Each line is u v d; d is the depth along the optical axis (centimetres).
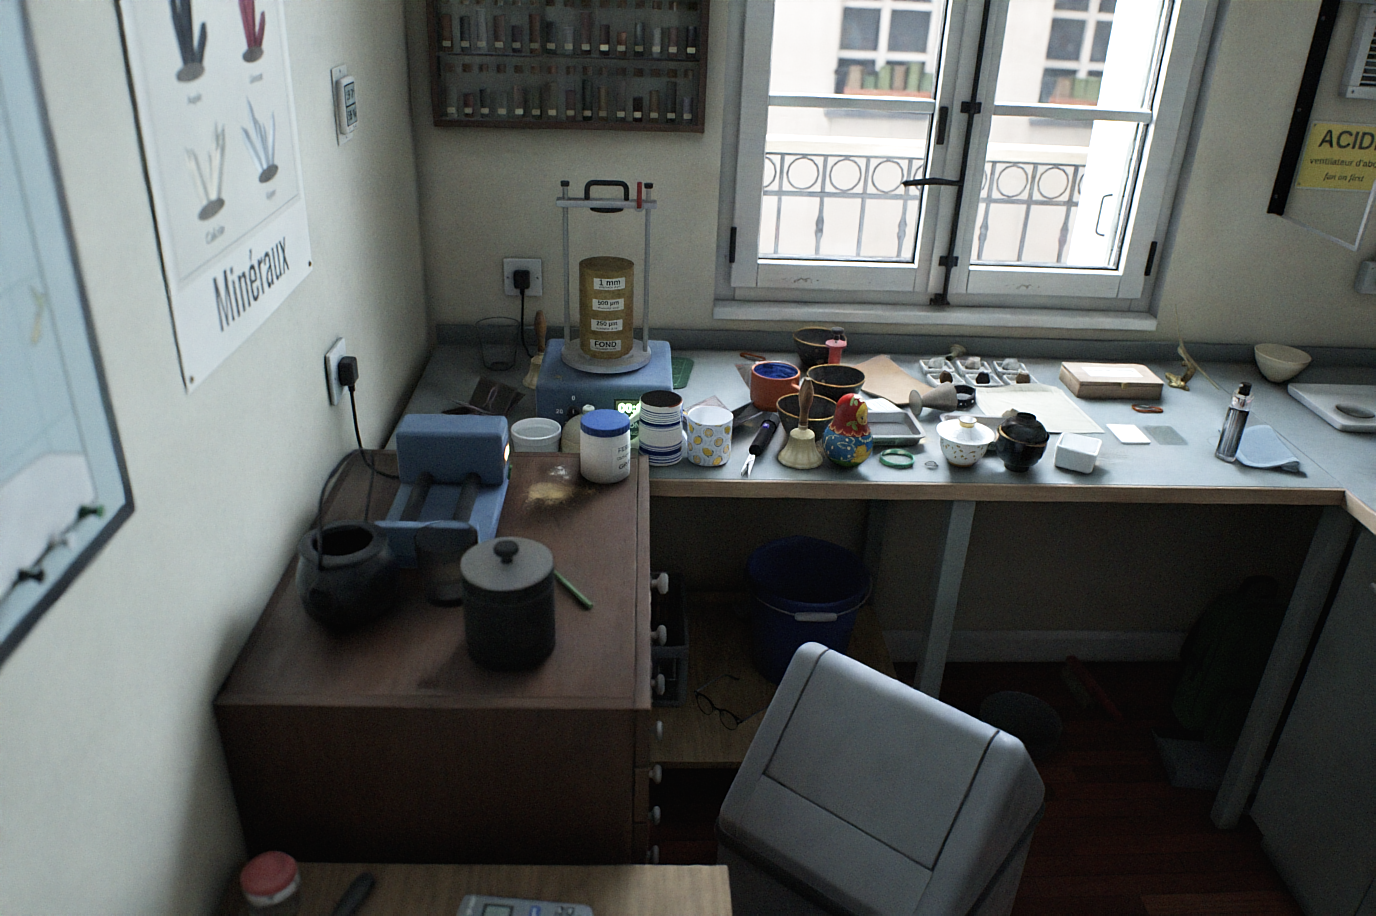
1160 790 239.0
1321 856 194.2
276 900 112.2
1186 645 258.2
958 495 182.5
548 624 122.1
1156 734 254.6
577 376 188.4
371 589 124.8
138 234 96.0
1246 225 228.9
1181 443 200.4
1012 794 130.3
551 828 125.0
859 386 203.4
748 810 141.4
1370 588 178.5
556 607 133.8
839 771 137.6
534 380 212.8
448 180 218.7
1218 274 234.0
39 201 78.0
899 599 272.5
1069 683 272.3
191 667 109.6
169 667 104.2
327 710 115.5
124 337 93.9
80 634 86.8
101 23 87.7
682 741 217.9
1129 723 260.2
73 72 83.5
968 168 222.4
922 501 259.0
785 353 236.4
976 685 272.4
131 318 95.1
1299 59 212.5
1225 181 224.1
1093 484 183.5
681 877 122.5
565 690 119.1
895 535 263.3
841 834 134.5
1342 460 196.2
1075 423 206.4
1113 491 183.3
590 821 124.7
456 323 233.4
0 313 73.4
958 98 215.5
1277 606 241.7
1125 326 237.9
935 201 226.7
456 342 233.8
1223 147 220.7
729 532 261.2
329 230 156.9
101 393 88.4
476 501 151.9
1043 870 217.0
